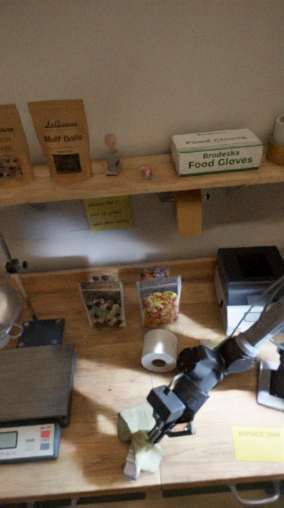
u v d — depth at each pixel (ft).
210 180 2.667
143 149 3.090
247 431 2.681
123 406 2.907
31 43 2.509
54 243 3.729
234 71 2.713
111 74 2.675
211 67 2.684
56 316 3.733
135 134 2.996
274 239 3.878
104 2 2.376
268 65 2.699
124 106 2.837
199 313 3.640
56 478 2.518
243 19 2.490
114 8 2.402
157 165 2.932
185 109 2.882
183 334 3.443
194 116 2.925
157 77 2.708
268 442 2.610
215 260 3.866
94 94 2.763
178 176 2.751
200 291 3.887
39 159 3.094
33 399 2.751
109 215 3.519
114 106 2.832
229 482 2.511
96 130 2.953
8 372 2.957
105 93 2.763
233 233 3.786
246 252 3.497
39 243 3.717
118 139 3.016
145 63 2.638
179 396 2.424
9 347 3.454
